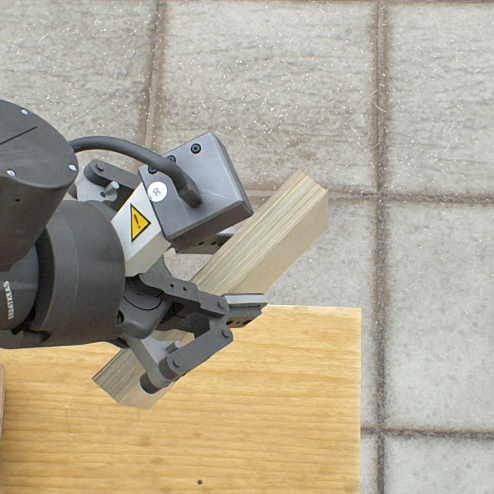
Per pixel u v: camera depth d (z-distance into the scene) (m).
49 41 1.950
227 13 1.962
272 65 1.916
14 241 0.464
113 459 0.879
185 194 0.498
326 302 1.741
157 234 0.523
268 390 0.897
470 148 1.841
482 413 1.664
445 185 1.815
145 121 1.880
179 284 0.584
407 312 1.731
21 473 0.877
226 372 0.904
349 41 1.931
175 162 0.523
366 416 1.667
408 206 1.802
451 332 1.715
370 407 1.673
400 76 1.900
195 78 1.911
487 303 1.732
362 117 1.870
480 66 1.903
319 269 1.764
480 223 1.786
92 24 1.961
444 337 1.713
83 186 0.598
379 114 1.872
